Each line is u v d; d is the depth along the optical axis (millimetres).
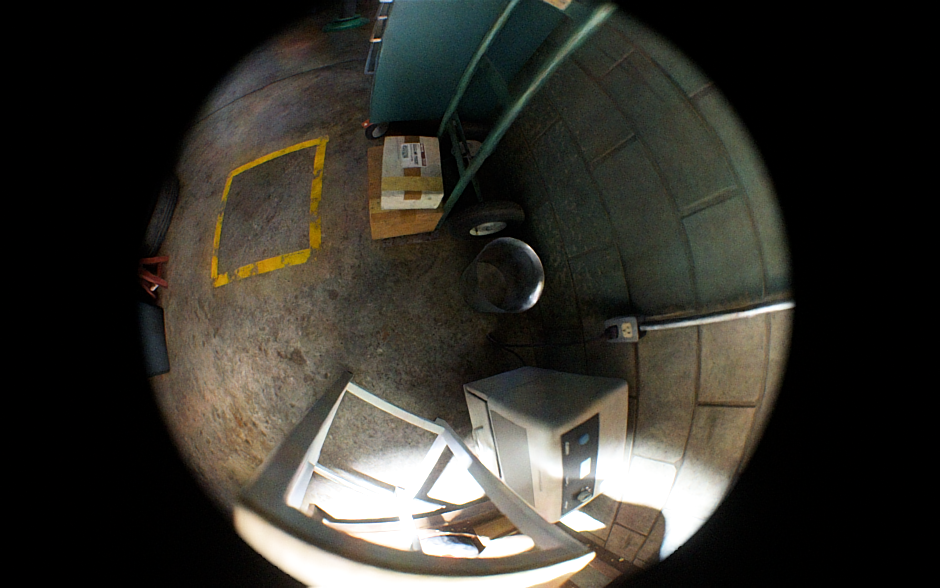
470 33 364
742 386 179
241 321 637
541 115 637
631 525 362
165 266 420
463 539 530
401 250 876
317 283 768
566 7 111
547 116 615
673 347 396
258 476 90
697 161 236
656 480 356
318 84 821
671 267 388
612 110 388
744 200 155
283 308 713
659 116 271
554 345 578
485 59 366
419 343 853
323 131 822
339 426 716
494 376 865
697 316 309
